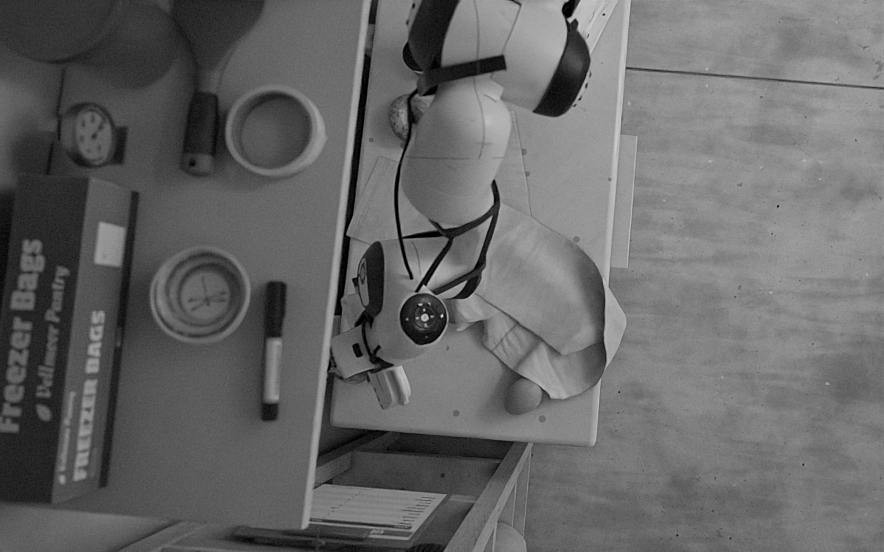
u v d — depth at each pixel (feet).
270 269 2.413
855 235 7.397
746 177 7.455
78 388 2.184
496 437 4.457
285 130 2.462
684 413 7.210
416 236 3.690
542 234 4.569
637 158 7.472
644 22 7.621
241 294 2.364
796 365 7.261
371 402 4.469
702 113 7.522
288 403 2.369
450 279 3.590
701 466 7.158
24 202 2.185
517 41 2.700
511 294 4.464
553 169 4.621
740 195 7.435
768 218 7.412
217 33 2.466
